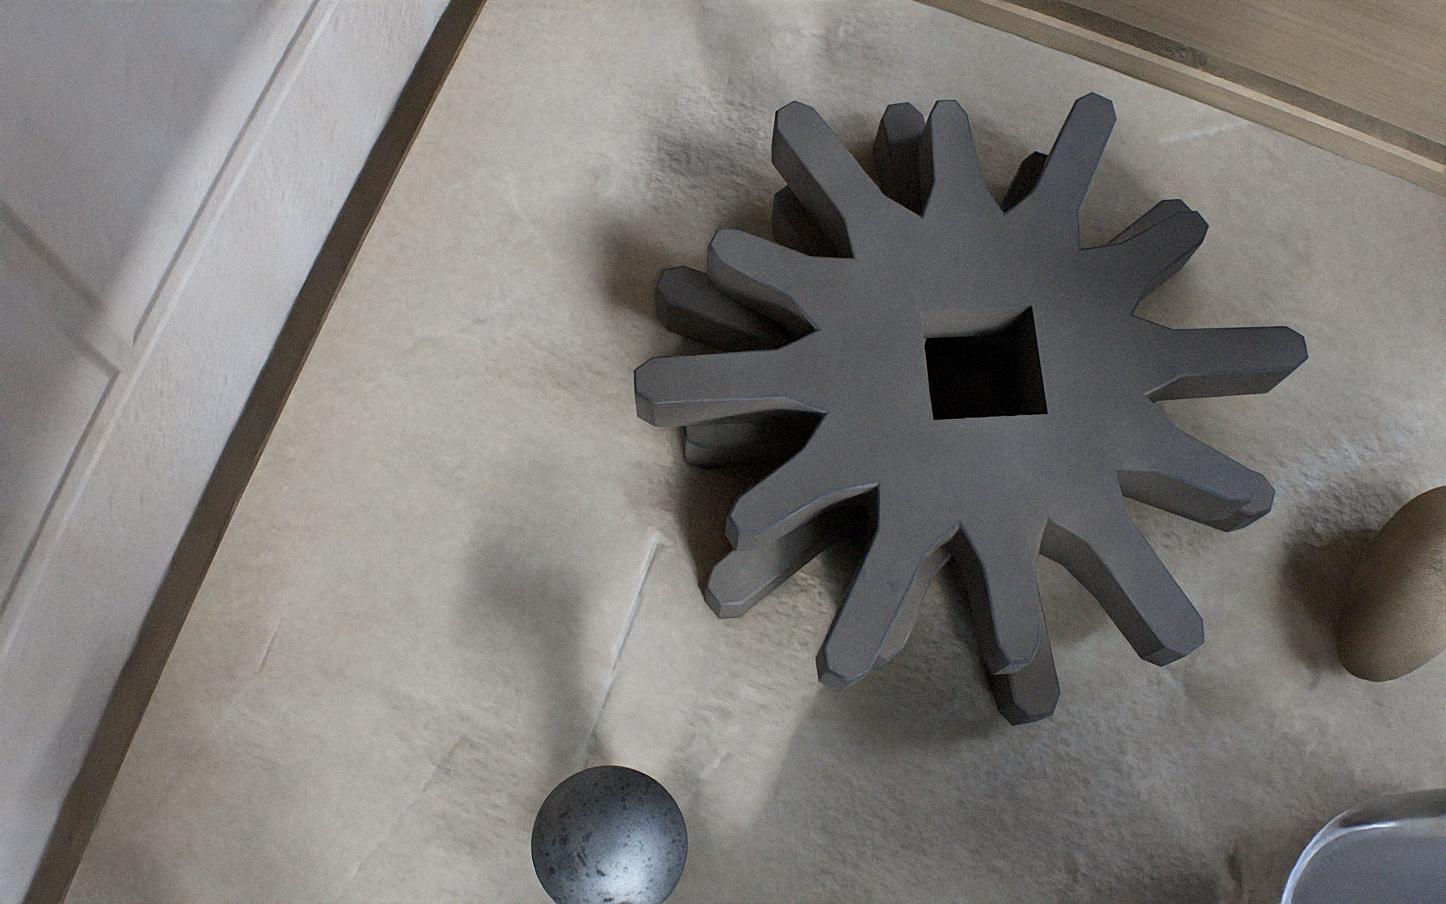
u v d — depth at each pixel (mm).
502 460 335
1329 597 331
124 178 259
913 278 313
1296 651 327
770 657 324
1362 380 348
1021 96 369
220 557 327
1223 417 344
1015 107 368
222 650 320
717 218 355
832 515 315
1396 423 345
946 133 324
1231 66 696
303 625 323
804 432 321
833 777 316
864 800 315
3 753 286
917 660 324
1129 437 304
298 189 338
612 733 318
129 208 265
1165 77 706
